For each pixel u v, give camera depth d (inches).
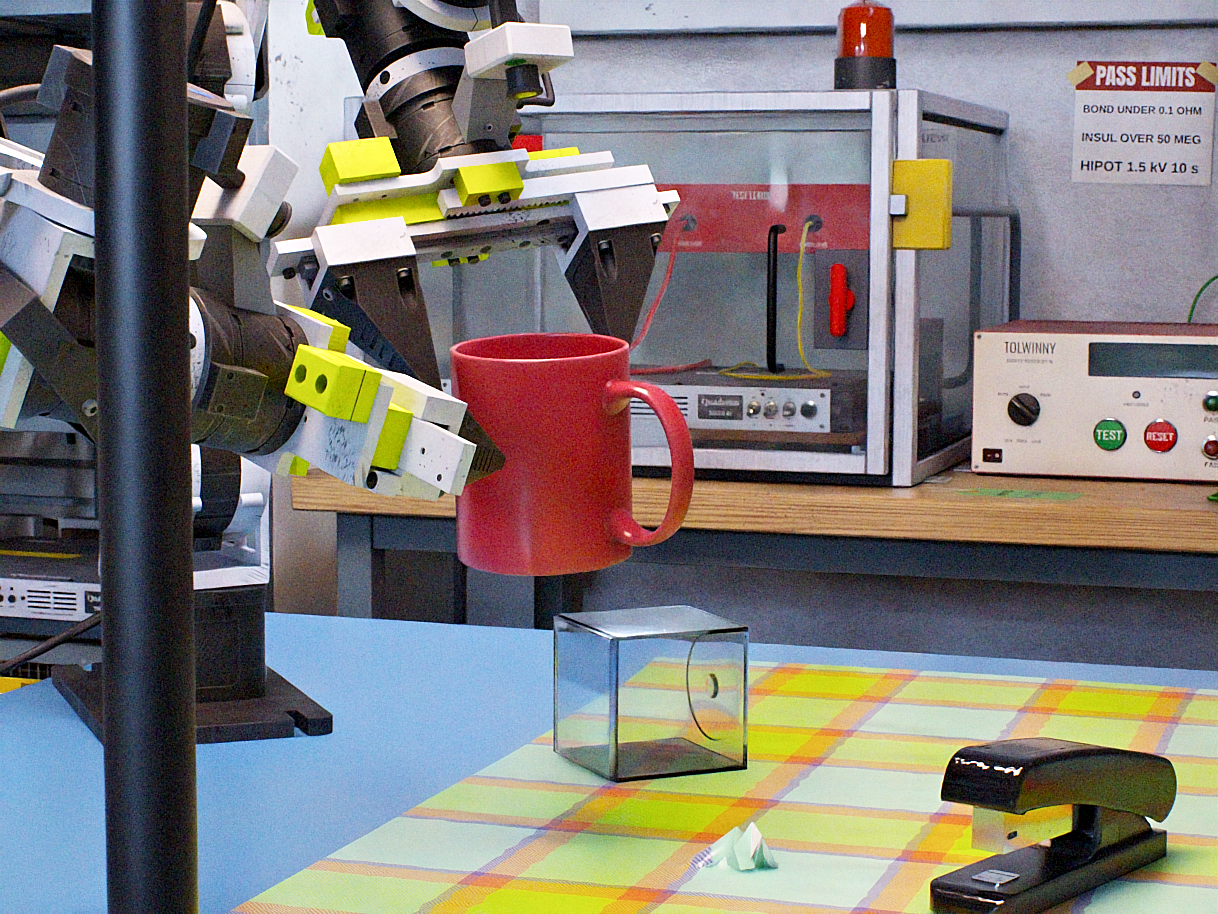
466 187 42.87
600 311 44.02
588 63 125.43
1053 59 117.78
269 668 58.76
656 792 47.87
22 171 34.55
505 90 43.49
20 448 137.38
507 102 43.63
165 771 18.29
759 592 125.16
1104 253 117.88
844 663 61.93
